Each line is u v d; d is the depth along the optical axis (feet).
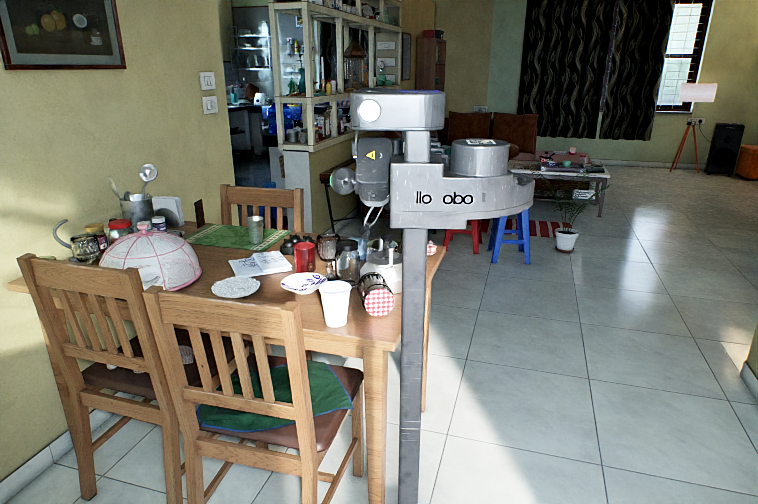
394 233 15.232
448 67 26.395
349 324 4.671
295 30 28.037
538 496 5.926
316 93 12.736
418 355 2.746
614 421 7.178
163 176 7.855
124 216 6.747
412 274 2.584
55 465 6.382
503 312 10.352
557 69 24.856
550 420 7.198
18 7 5.414
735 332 9.579
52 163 6.010
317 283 5.444
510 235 15.058
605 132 24.849
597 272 12.361
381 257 5.480
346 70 16.418
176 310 4.128
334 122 14.035
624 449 6.654
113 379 5.563
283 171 13.513
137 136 7.256
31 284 4.925
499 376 8.217
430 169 2.337
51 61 5.842
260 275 5.762
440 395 7.743
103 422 7.146
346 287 4.678
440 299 10.926
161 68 7.579
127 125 7.058
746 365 8.044
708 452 6.603
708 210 17.680
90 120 6.462
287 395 5.268
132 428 7.034
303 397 4.161
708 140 24.112
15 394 5.853
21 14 5.453
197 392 4.532
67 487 6.049
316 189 13.585
